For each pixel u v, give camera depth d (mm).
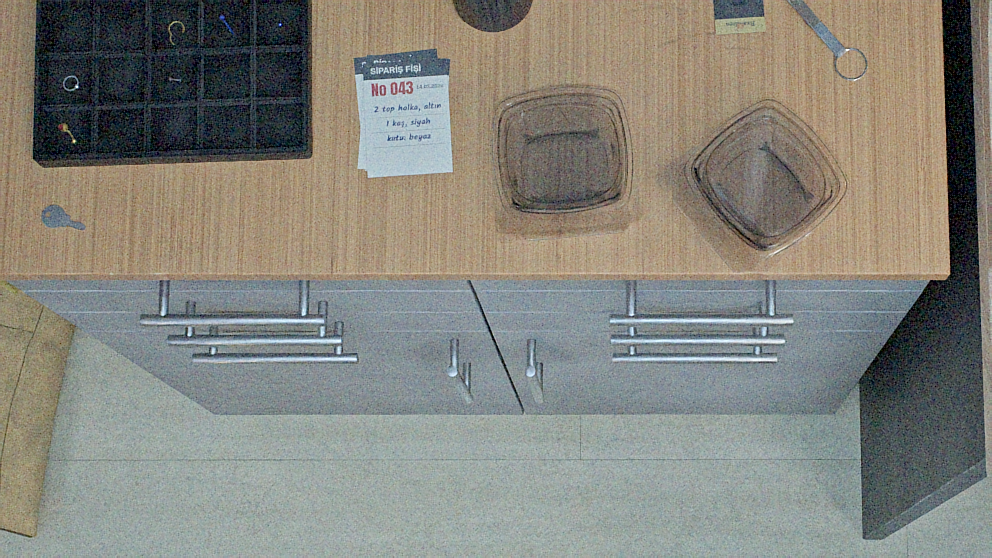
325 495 2303
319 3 1468
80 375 2328
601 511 2302
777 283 1513
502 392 2070
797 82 1459
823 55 1463
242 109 1447
